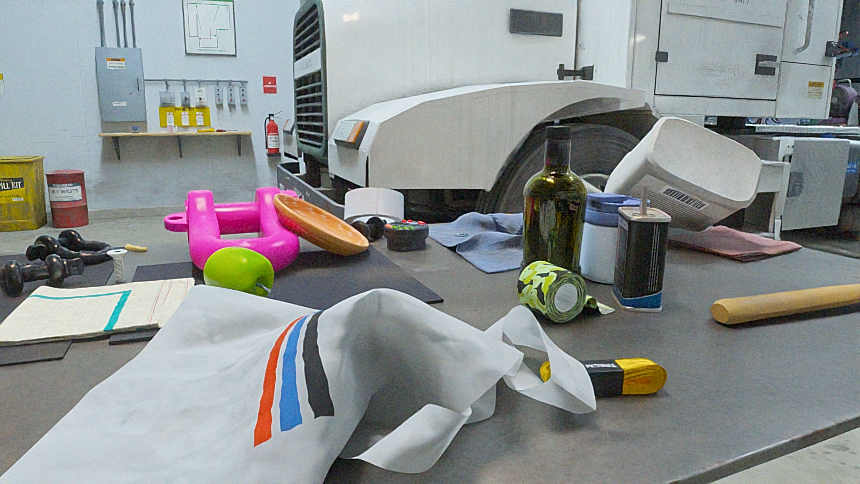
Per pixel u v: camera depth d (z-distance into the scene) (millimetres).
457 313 603
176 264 774
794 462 1707
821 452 1757
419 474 329
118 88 5480
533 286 578
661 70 2725
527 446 358
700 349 510
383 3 2620
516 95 2233
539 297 567
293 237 749
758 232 3019
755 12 2890
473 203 2904
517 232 945
